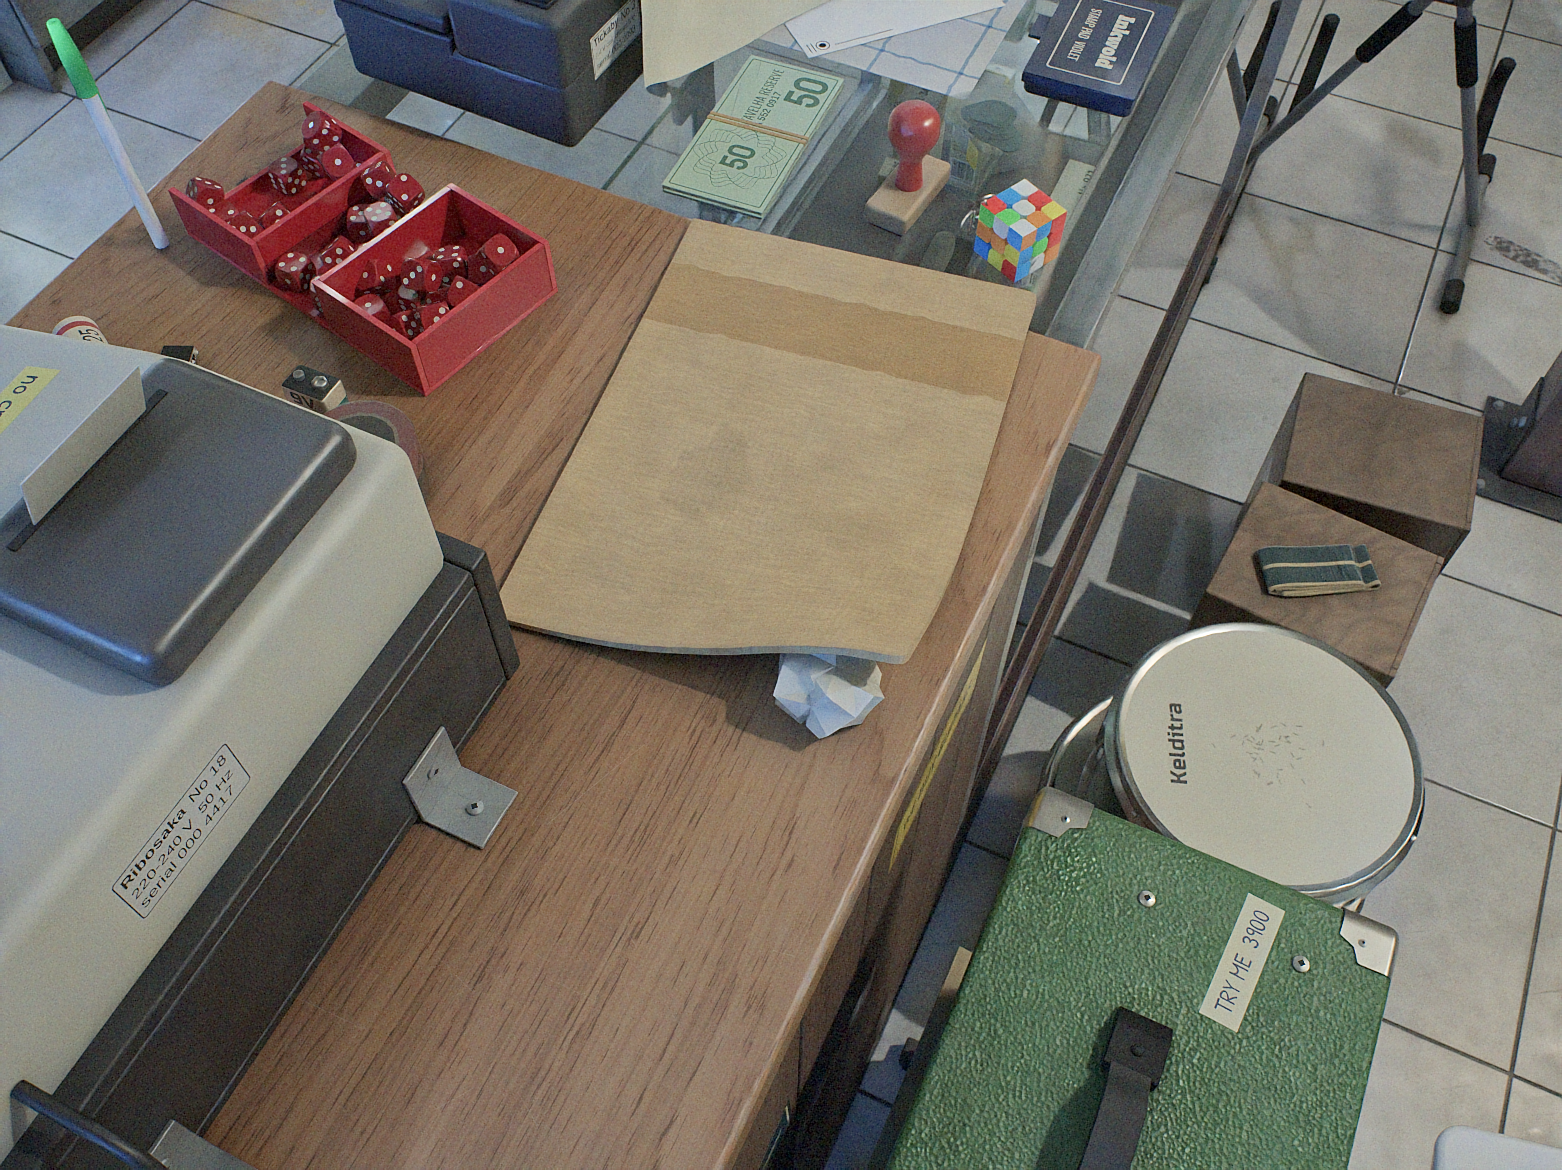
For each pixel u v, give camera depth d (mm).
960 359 762
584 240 820
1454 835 1578
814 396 746
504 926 587
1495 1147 1019
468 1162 534
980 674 932
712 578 676
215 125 2268
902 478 715
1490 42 2397
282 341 774
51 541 462
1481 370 1973
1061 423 742
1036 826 822
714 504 706
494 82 843
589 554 688
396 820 589
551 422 741
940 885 1416
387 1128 541
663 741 636
